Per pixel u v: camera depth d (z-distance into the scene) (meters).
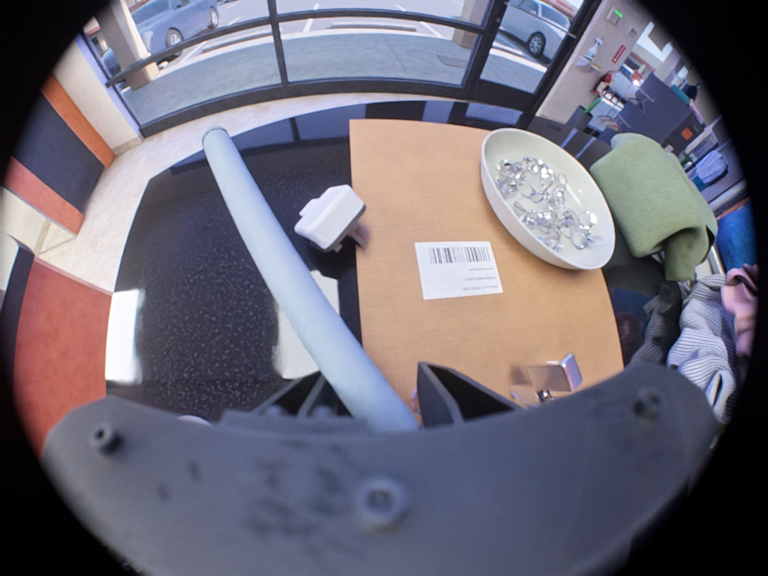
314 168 0.229
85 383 0.330
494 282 0.193
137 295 0.166
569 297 0.195
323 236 0.154
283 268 0.082
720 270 0.166
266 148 0.238
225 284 0.179
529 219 0.209
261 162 0.229
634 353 0.181
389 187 0.220
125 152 1.453
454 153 0.248
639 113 1.284
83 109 0.810
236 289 0.179
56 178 0.759
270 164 0.228
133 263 0.177
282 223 0.203
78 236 1.093
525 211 0.204
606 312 0.193
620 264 0.225
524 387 0.143
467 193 0.227
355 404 0.070
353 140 0.243
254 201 0.092
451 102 0.303
